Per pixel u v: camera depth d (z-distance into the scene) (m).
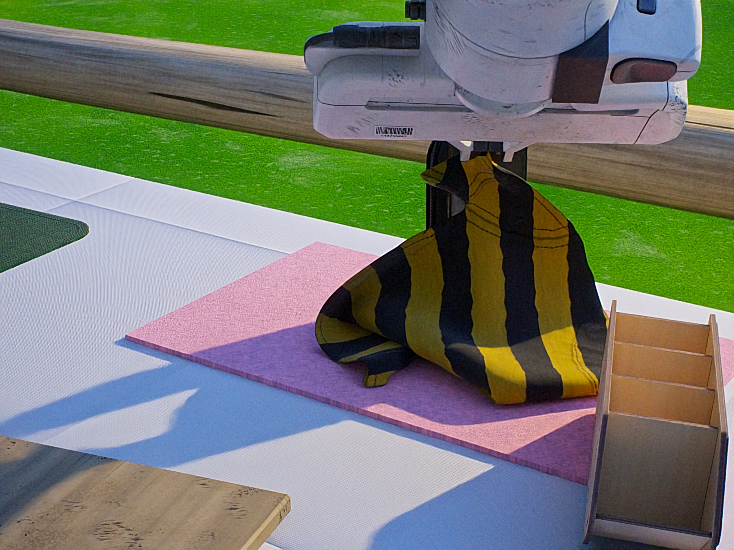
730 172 1.096
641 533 0.582
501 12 0.569
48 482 0.658
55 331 0.854
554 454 0.694
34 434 0.726
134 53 1.468
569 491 0.667
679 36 0.622
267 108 1.357
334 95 0.687
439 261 0.819
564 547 0.620
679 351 0.663
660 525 0.564
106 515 0.630
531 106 0.676
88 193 1.117
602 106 0.672
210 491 0.649
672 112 0.686
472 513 0.648
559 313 0.811
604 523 0.576
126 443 0.716
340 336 0.824
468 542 0.625
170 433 0.726
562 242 0.811
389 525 0.639
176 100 1.425
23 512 0.633
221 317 0.863
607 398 0.602
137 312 0.881
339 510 0.652
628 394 0.634
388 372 0.770
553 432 0.716
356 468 0.689
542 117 0.708
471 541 0.626
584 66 0.599
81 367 0.804
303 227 1.034
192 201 1.095
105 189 1.126
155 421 0.739
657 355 0.664
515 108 0.676
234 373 0.793
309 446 0.711
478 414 0.735
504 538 0.628
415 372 0.785
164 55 1.450
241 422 0.737
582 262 0.814
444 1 0.593
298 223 1.042
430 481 0.677
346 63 0.675
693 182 1.112
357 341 0.821
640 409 0.636
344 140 1.314
